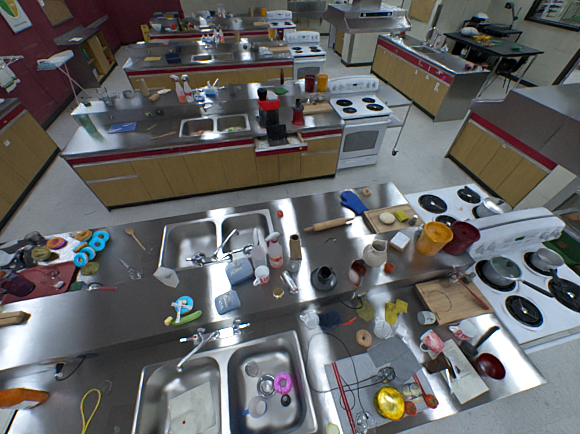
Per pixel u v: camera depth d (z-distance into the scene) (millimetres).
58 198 3386
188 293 1358
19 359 1135
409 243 1601
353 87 3398
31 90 4474
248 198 3412
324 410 1132
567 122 981
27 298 1479
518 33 6155
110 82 6316
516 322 1406
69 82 5556
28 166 3461
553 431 1775
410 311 1446
